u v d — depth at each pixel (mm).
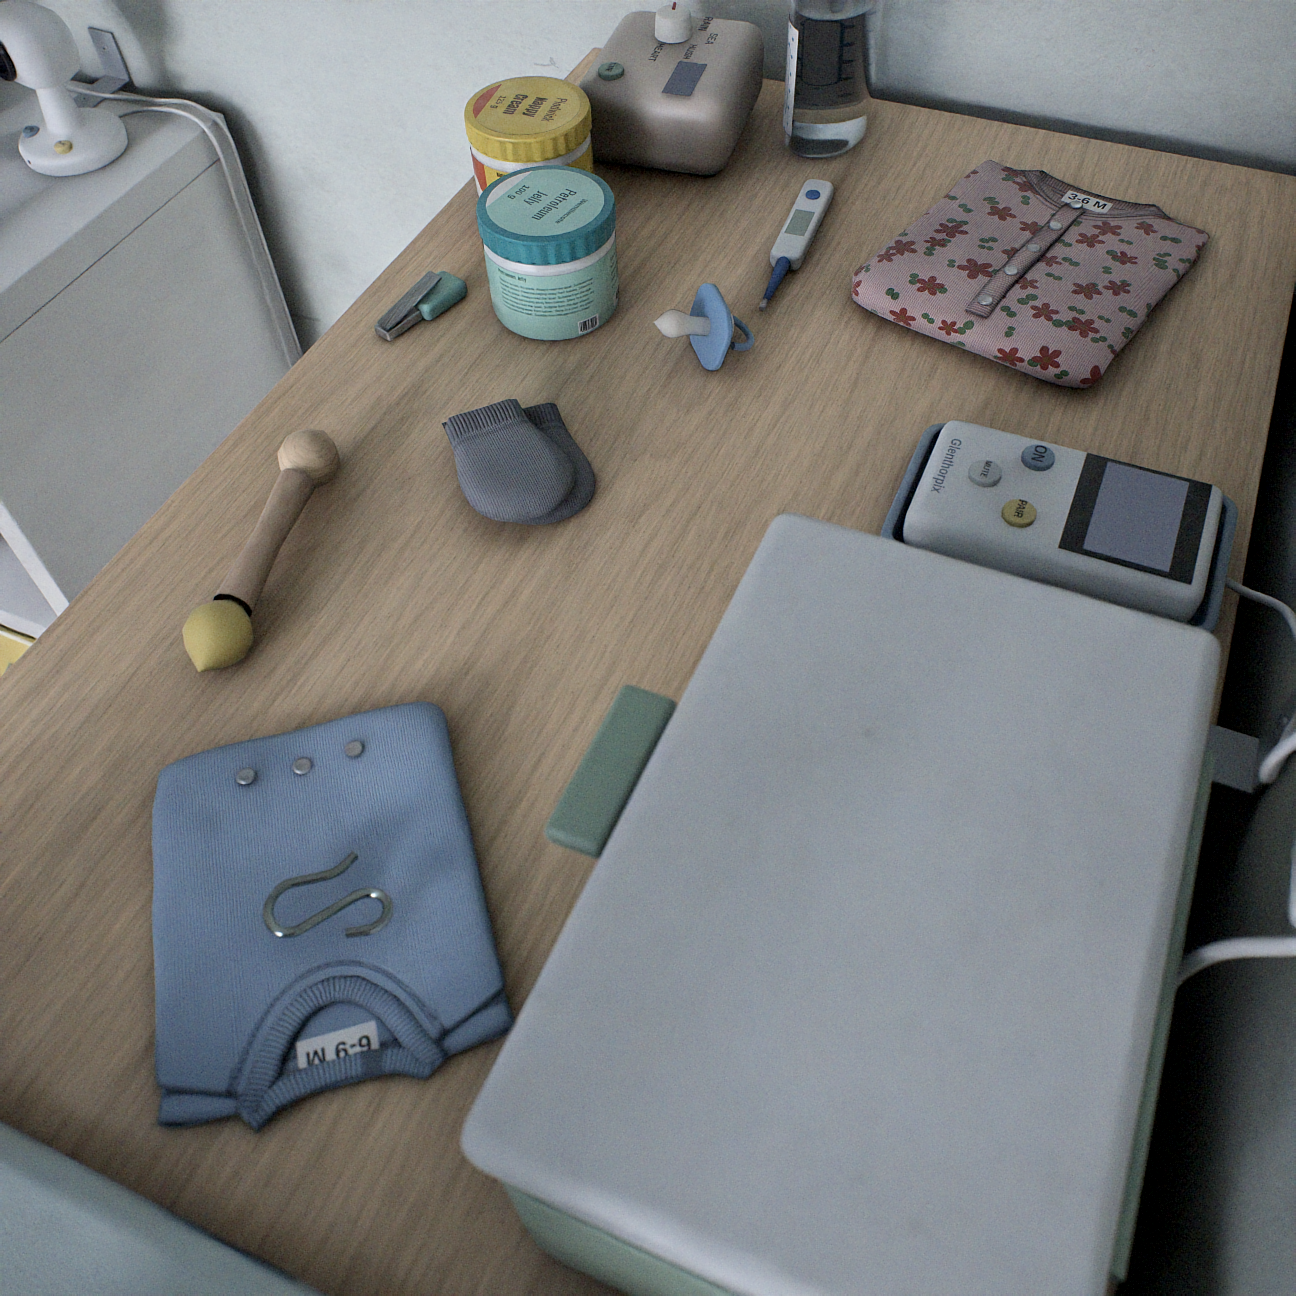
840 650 376
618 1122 290
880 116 788
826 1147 285
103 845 468
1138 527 511
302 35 997
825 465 587
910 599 388
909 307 639
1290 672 482
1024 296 634
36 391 975
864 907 323
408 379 637
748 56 739
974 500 525
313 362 648
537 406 605
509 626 530
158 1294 345
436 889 442
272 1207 385
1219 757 476
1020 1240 271
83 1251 353
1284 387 714
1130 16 731
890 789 345
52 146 1007
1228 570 538
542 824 468
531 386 630
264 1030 415
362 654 523
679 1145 286
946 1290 266
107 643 531
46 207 986
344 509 578
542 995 311
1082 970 310
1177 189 725
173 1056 408
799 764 351
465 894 440
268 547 538
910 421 605
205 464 601
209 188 1085
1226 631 517
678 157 729
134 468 1106
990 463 534
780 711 363
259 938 435
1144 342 638
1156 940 315
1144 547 504
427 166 1048
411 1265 373
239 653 510
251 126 1098
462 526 569
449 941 430
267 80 1049
